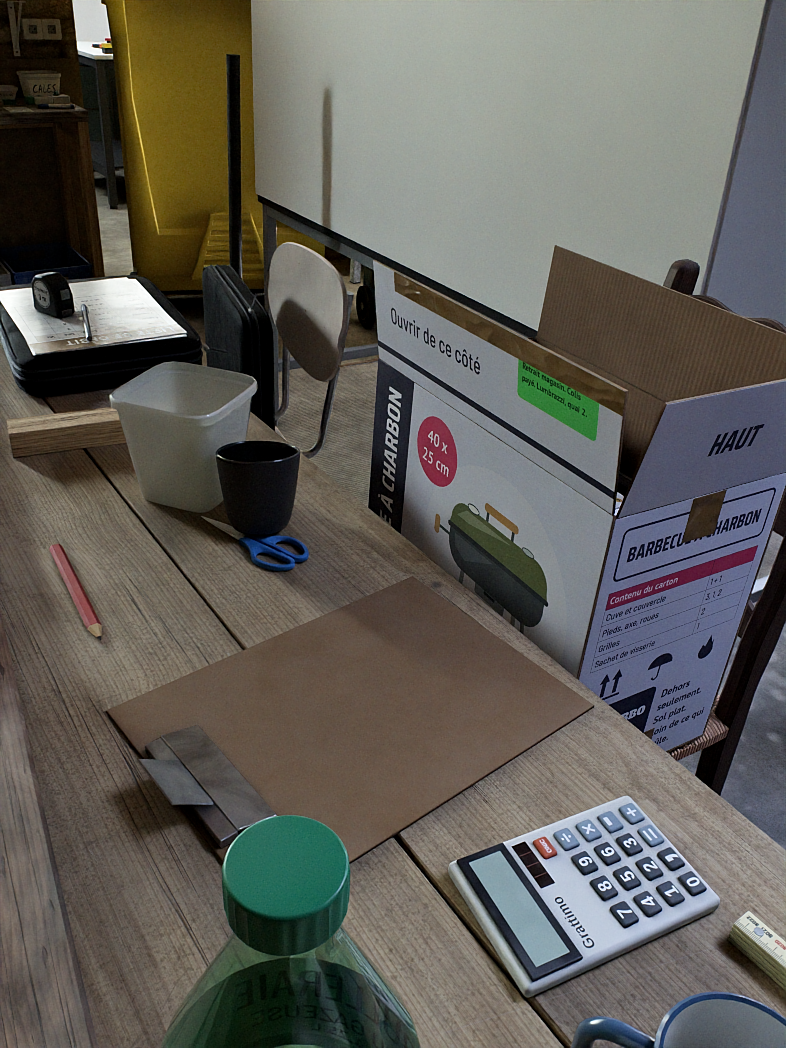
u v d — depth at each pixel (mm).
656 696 1041
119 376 1236
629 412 1146
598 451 823
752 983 536
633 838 608
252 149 3422
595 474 838
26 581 851
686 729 1121
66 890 569
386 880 588
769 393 832
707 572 968
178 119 3310
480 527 1031
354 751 681
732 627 1056
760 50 1146
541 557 944
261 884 222
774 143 1237
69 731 688
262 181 2503
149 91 3239
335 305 1651
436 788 653
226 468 890
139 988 516
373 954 542
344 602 847
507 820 635
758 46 1148
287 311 1877
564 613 930
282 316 1899
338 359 1641
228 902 222
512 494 965
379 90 1903
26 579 854
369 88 1933
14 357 1198
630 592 910
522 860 592
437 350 1017
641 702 1029
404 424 1131
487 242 1712
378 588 869
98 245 3606
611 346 1152
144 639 787
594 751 697
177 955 535
